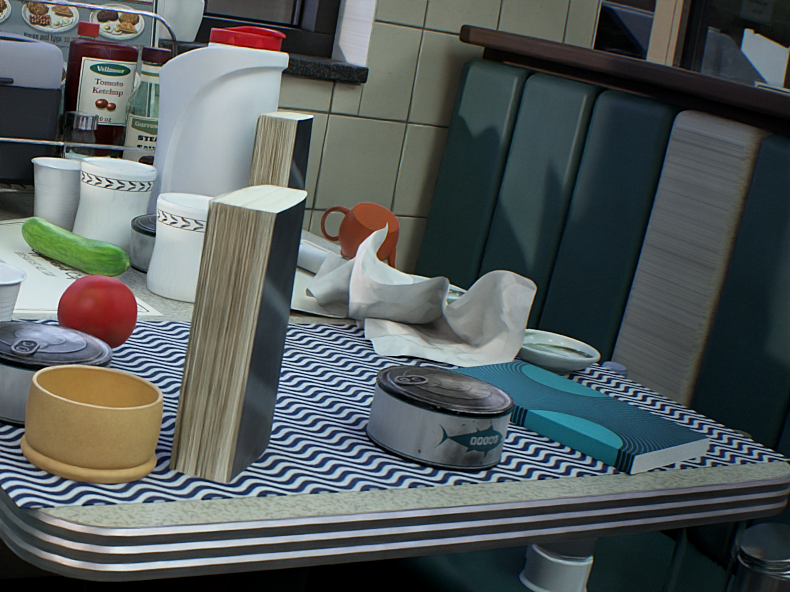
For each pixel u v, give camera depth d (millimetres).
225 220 808
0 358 889
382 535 846
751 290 1559
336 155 2102
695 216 1647
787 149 1511
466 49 2135
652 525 958
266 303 831
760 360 1542
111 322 1040
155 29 1821
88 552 767
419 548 863
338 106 2073
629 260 1756
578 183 1847
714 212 1618
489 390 959
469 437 921
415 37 2088
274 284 837
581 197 1840
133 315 1051
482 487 908
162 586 2237
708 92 1614
